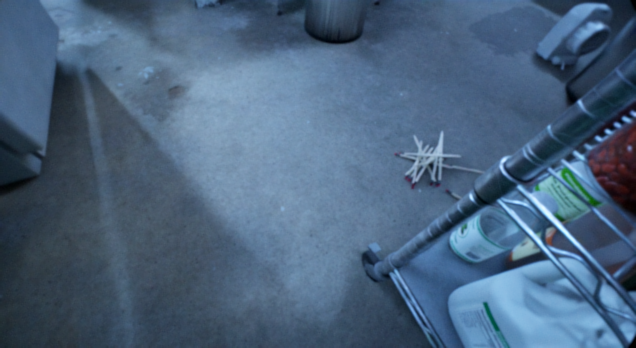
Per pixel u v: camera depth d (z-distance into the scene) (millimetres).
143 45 1124
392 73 1107
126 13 1270
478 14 1488
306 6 1172
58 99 911
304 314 579
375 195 763
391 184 788
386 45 1232
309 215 716
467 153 876
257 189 752
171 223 680
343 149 854
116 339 532
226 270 623
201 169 780
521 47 1304
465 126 950
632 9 1793
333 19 1120
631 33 864
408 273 476
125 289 585
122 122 867
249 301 588
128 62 1051
